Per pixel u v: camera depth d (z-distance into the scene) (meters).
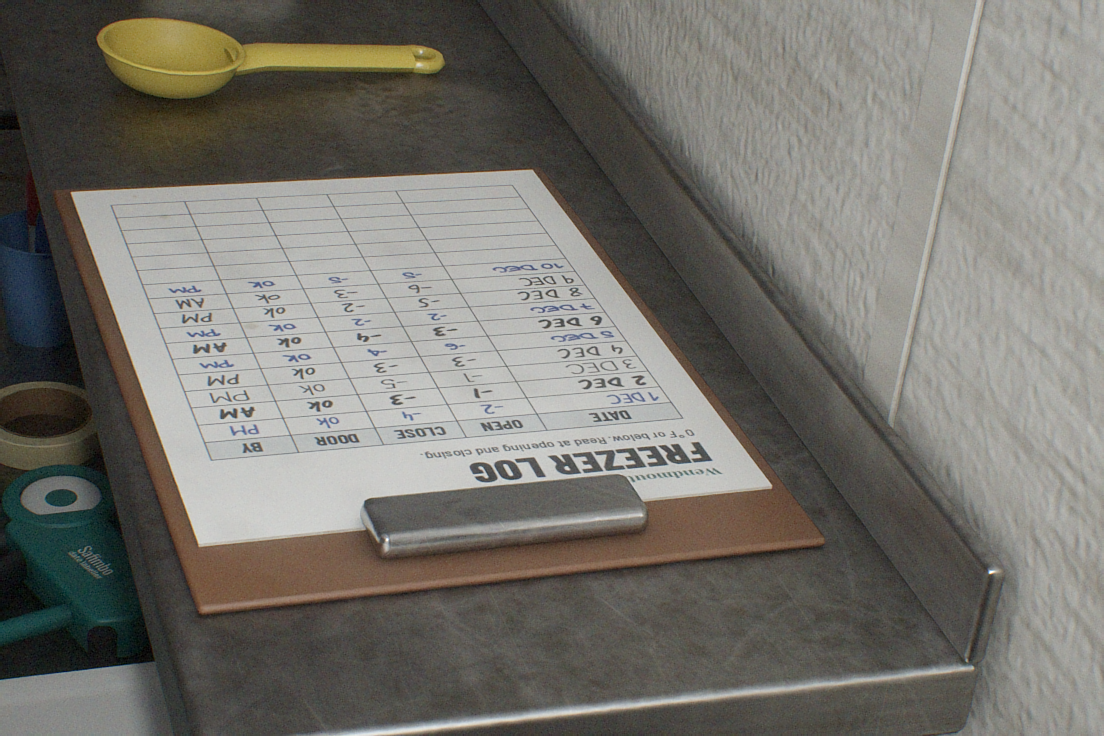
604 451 0.849
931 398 0.799
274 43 1.179
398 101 1.130
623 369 0.905
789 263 0.908
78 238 0.956
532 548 0.789
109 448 0.846
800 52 0.887
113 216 0.975
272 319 0.910
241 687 0.711
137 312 0.903
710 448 0.859
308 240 0.975
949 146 0.771
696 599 0.780
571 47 1.113
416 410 0.860
